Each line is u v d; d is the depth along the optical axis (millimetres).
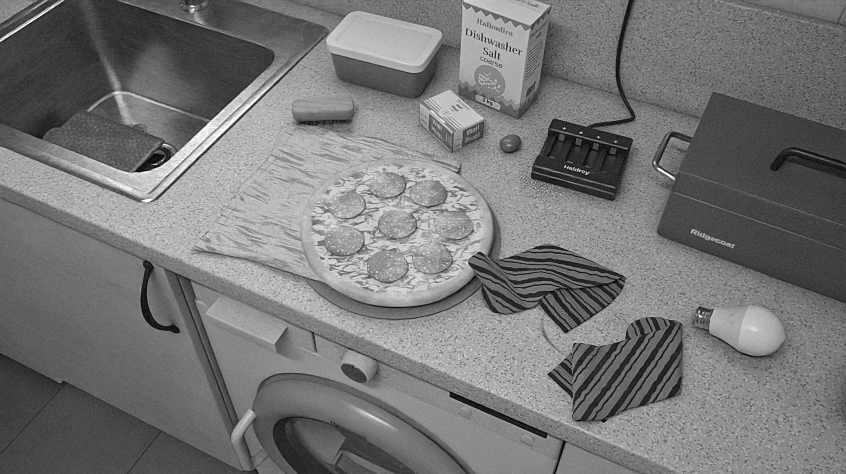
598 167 1071
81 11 1431
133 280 1138
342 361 1013
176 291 1118
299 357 1133
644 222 1031
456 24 1270
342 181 1045
